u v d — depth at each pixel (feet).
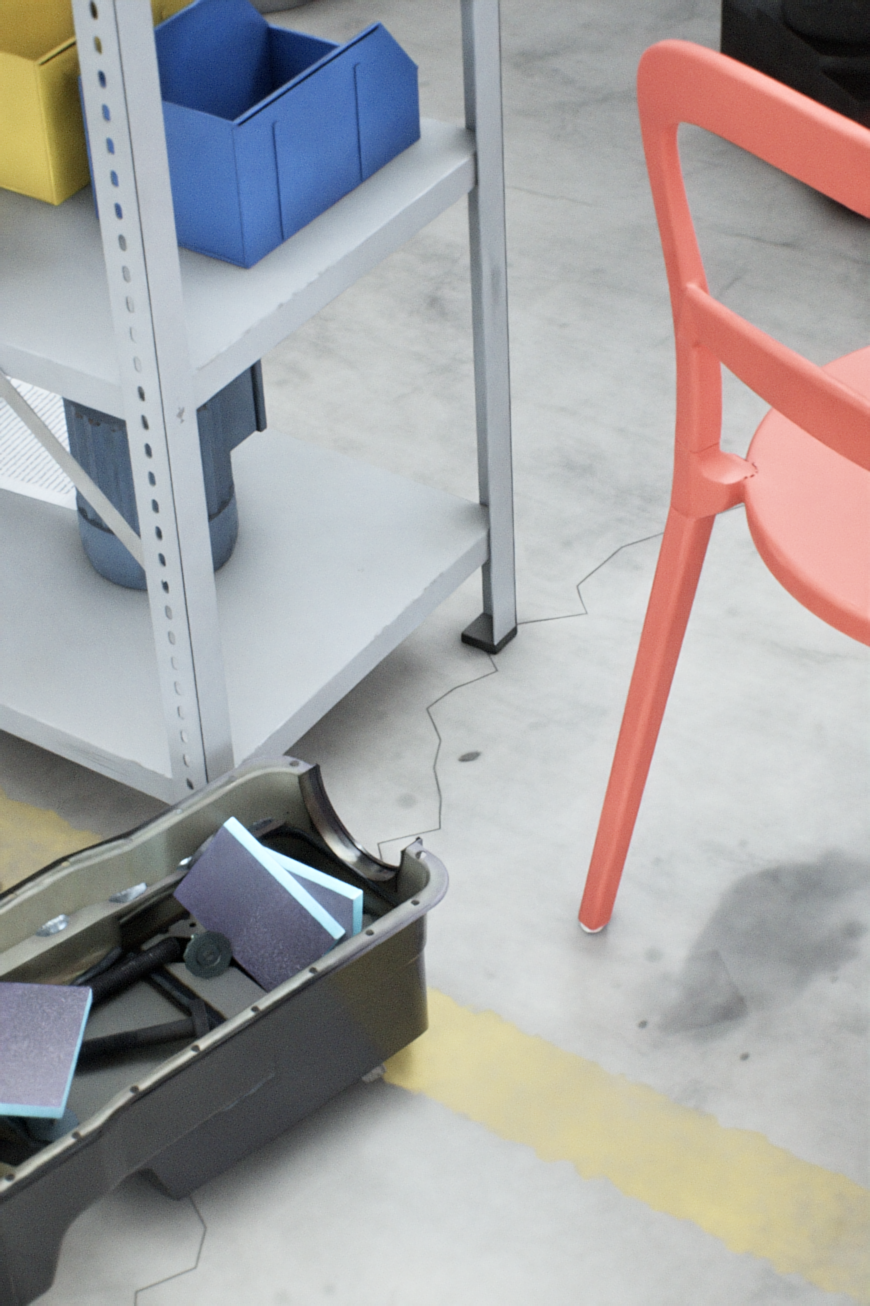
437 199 7.522
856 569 6.502
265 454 8.734
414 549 8.332
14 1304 6.552
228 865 7.038
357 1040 7.059
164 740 7.716
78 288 7.153
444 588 8.280
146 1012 7.083
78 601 8.205
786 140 5.735
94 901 7.139
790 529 6.621
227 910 7.114
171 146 7.100
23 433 8.870
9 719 7.887
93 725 7.776
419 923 7.002
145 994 7.131
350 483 8.599
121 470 7.953
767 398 6.330
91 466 8.021
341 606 8.138
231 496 8.227
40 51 7.968
